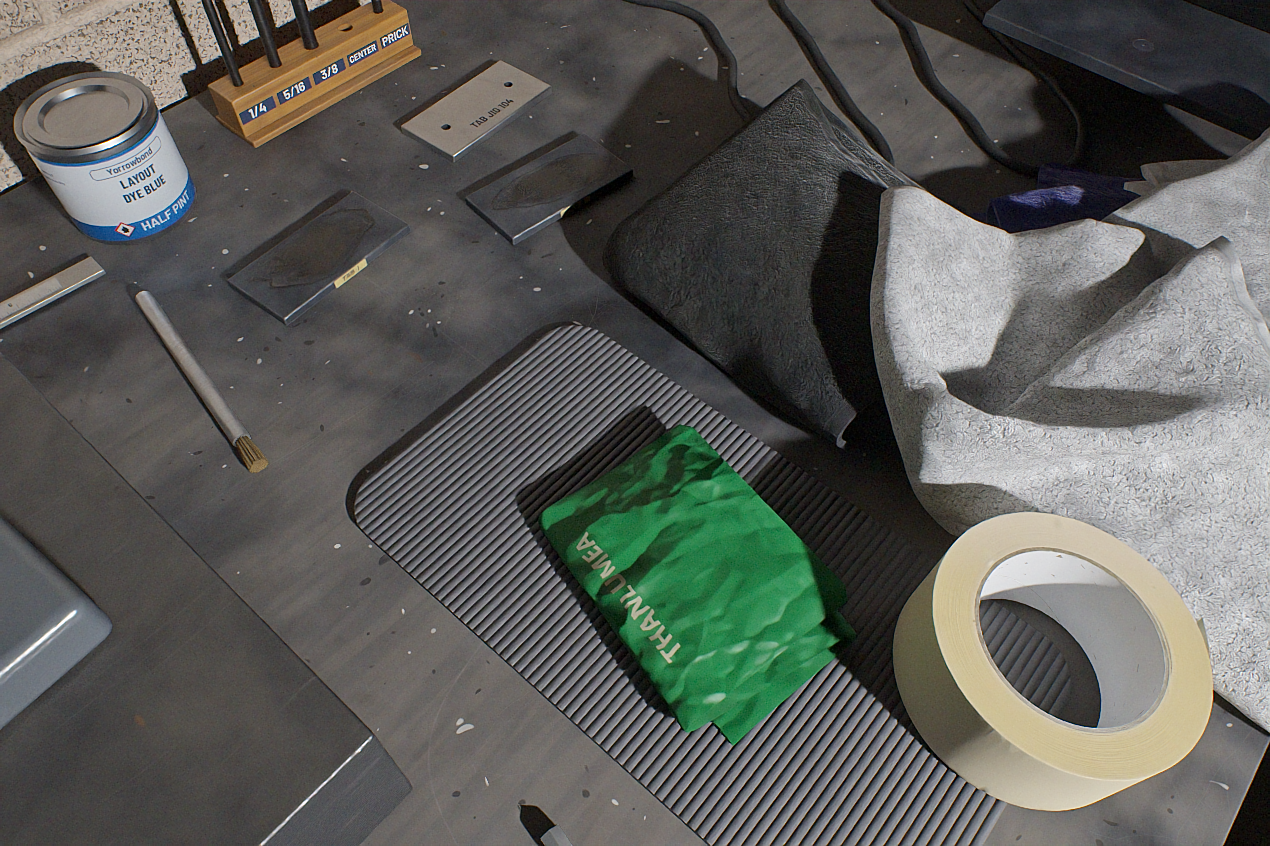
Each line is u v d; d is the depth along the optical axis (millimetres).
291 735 313
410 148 621
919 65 689
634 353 521
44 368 506
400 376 508
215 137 623
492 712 401
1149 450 397
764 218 505
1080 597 409
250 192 592
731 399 504
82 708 317
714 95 663
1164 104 668
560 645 415
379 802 353
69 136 514
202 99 647
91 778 304
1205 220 506
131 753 309
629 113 648
